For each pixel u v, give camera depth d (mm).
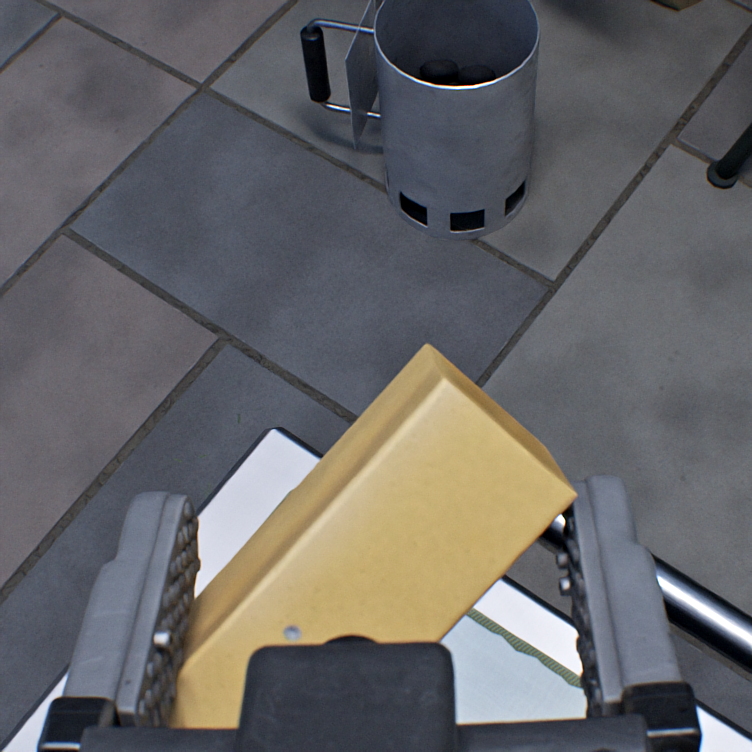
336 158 1729
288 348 1592
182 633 219
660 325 1580
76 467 1530
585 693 200
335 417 1544
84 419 1561
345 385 1564
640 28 1813
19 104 1810
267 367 1584
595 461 1500
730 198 1665
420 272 1634
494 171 1539
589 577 204
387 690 150
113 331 1617
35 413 1568
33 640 1430
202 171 1729
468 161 1507
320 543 214
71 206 1715
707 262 1620
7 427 1561
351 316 1609
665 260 1624
